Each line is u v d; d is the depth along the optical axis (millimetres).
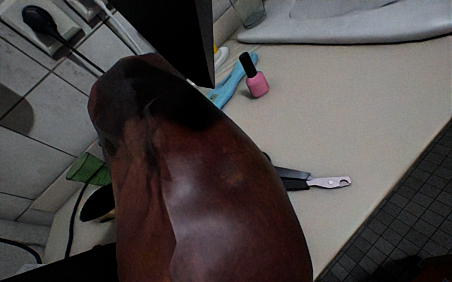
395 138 151
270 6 422
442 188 697
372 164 149
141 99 66
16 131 360
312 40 274
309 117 209
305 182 164
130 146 52
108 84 78
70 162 438
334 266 736
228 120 64
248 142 58
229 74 343
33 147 386
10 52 310
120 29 376
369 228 745
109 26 364
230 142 54
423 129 144
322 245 137
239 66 339
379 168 145
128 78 78
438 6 182
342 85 209
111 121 67
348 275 701
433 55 173
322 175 166
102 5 317
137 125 58
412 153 139
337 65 230
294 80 258
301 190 168
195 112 63
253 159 53
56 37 304
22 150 378
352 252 731
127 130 59
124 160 53
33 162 398
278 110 241
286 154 198
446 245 617
